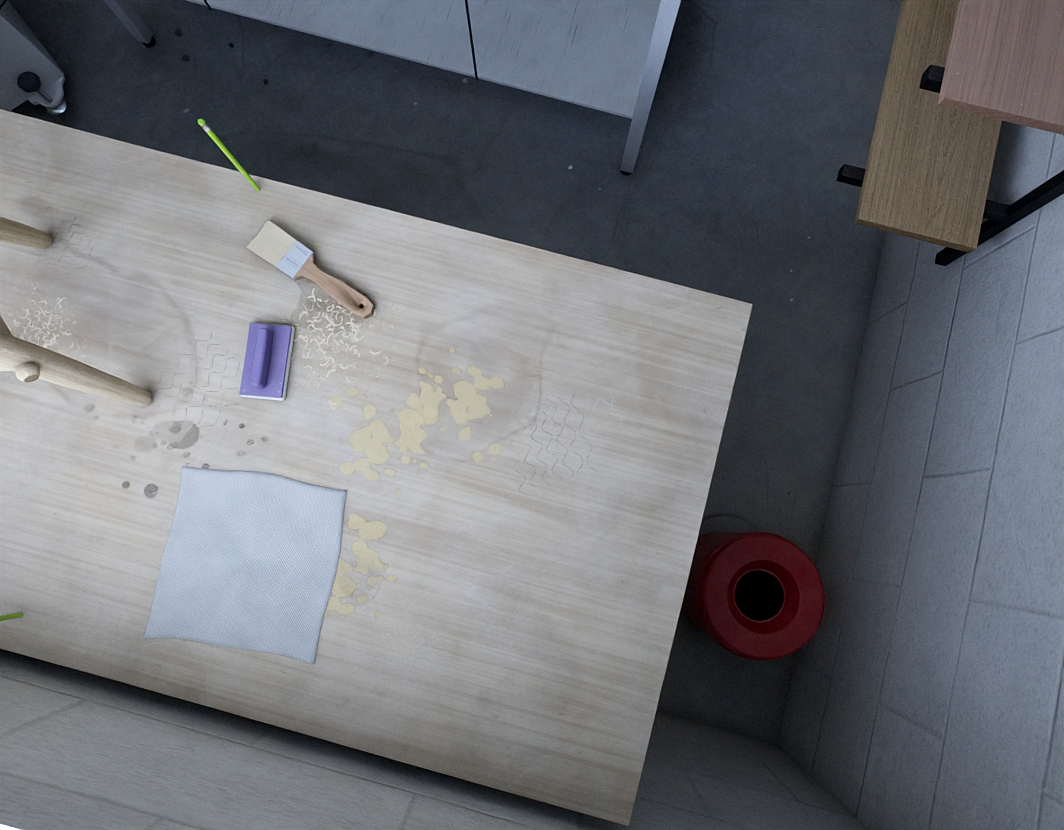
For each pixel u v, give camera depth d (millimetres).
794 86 2049
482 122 2030
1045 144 1332
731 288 1964
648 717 985
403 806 891
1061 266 1189
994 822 1010
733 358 1057
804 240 1984
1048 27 1048
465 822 893
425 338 1060
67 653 995
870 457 1710
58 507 1023
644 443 1039
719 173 2011
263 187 1092
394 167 2010
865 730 1406
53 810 687
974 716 1106
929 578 1327
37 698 919
